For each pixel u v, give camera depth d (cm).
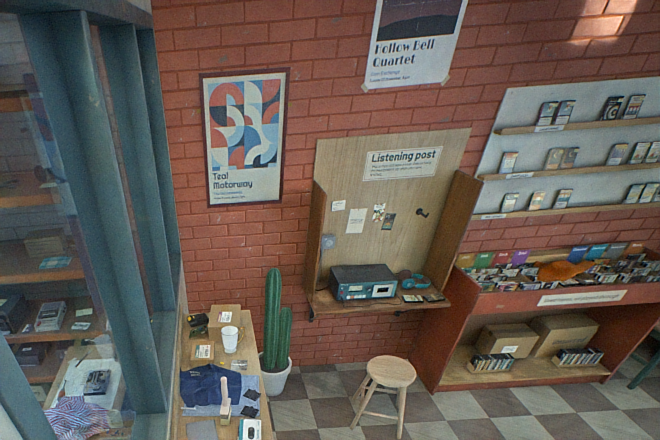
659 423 251.6
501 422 260.3
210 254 249.6
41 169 191.7
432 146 209.6
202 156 211.7
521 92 194.9
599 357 274.1
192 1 170.3
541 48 184.9
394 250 249.3
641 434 246.0
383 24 176.7
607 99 198.0
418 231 241.3
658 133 209.1
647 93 196.8
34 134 202.3
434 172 218.4
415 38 180.3
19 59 181.8
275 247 247.7
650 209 238.3
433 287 246.8
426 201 229.1
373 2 172.2
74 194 84.7
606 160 217.4
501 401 274.5
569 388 279.9
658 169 221.5
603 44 184.3
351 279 235.6
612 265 242.7
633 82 193.5
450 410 271.1
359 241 244.5
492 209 234.0
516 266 245.1
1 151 206.9
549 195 229.5
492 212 235.3
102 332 229.3
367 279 234.4
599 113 202.0
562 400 271.6
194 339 199.2
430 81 191.7
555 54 186.3
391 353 311.1
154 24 175.0
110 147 79.4
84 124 76.1
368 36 180.1
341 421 269.7
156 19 173.9
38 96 152.1
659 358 255.5
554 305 230.4
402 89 193.9
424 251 250.4
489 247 252.1
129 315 106.2
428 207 231.5
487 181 223.1
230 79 188.6
